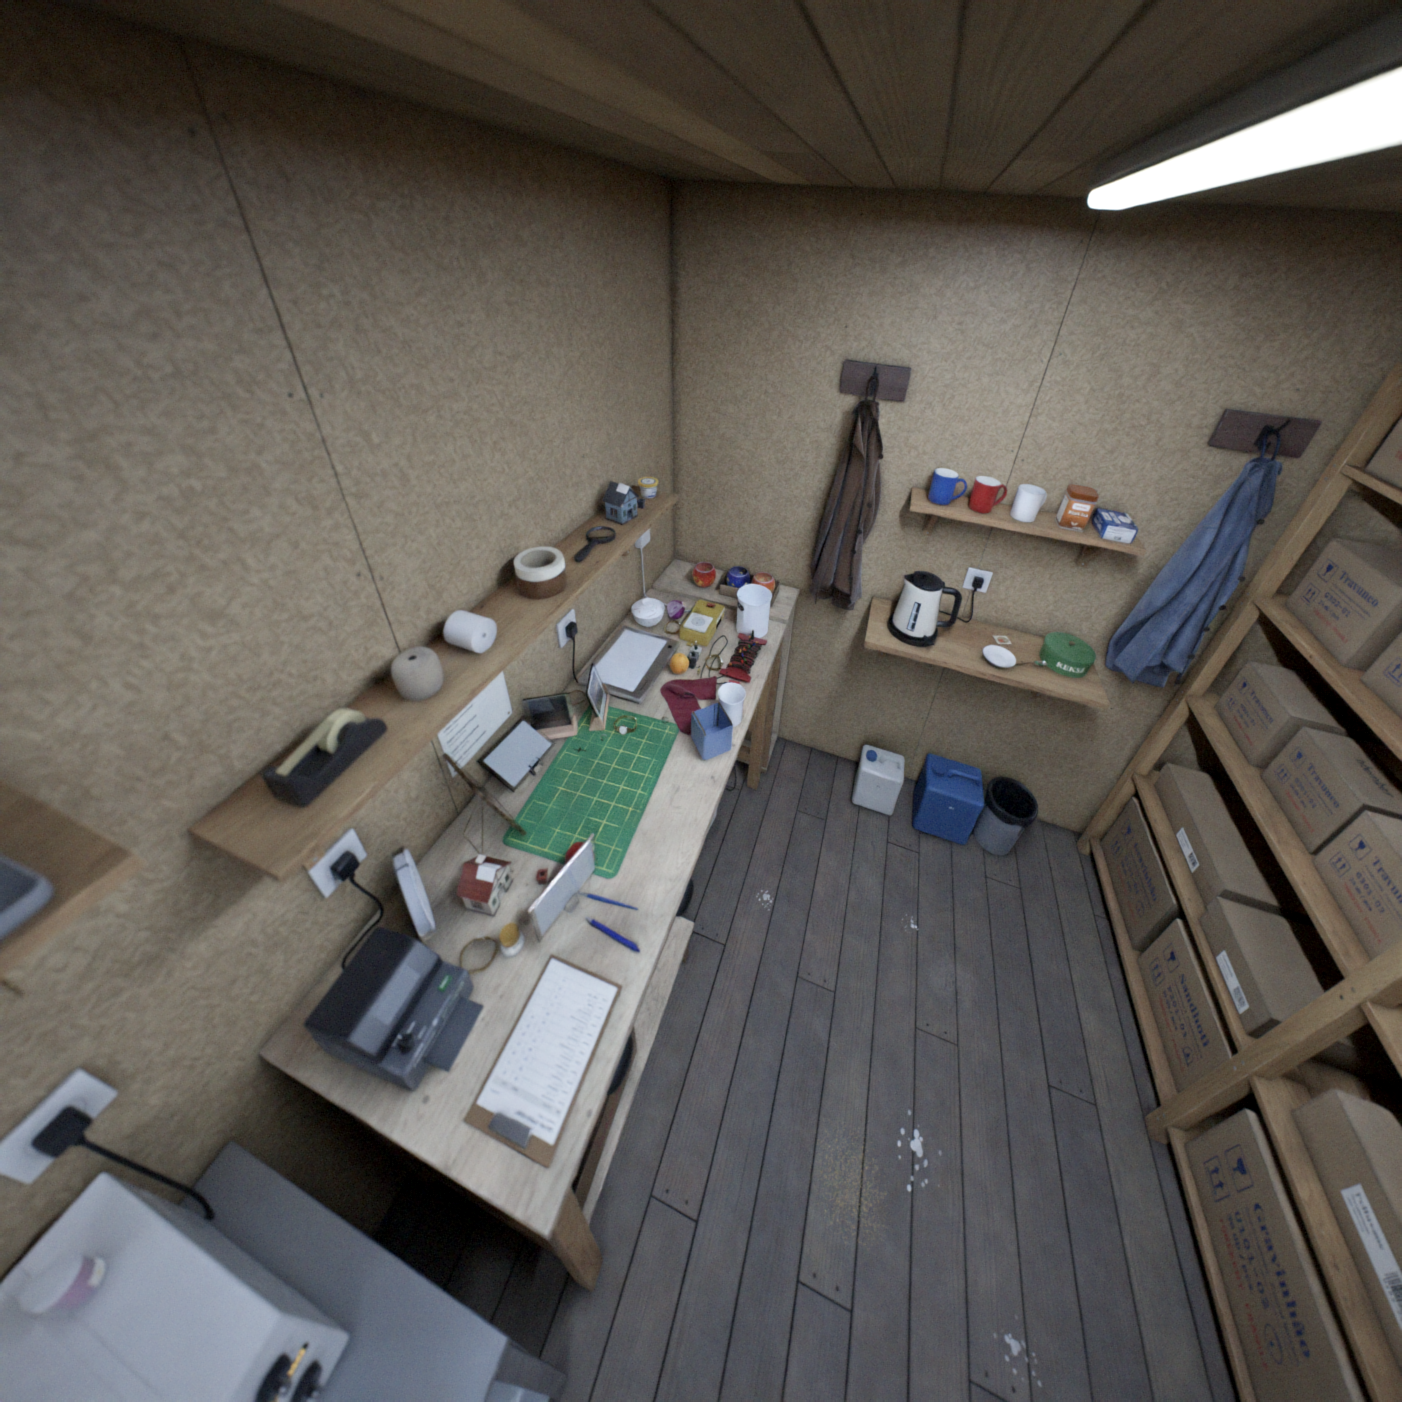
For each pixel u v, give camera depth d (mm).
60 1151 630
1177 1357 1208
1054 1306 1257
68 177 509
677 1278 1256
